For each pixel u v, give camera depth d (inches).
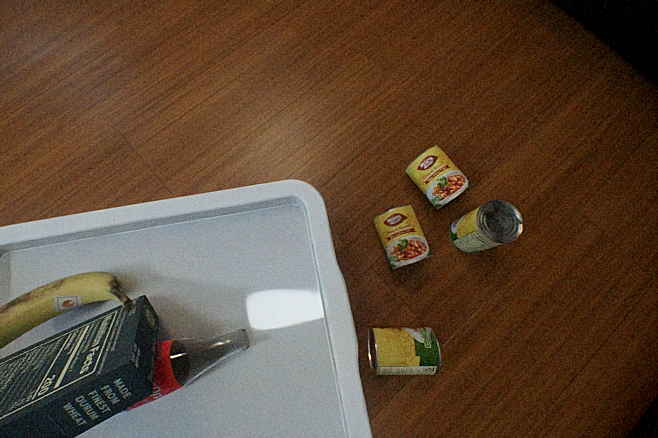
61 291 12.44
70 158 24.43
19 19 27.73
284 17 27.84
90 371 8.73
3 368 10.59
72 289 12.57
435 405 20.41
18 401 8.36
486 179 24.24
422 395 20.54
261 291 14.26
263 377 13.39
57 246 14.48
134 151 24.63
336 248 22.85
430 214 23.53
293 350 13.61
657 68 25.54
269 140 24.94
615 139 25.15
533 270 22.57
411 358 18.30
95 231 14.10
